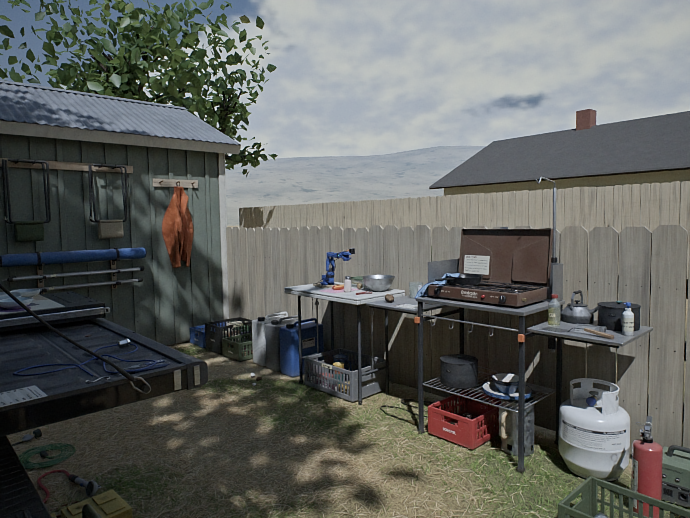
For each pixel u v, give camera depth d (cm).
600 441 225.6
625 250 247.4
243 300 522.1
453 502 216.9
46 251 425.7
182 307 511.8
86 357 151.7
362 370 340.8
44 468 254.0
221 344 462.7
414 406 325.4
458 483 232.1
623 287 249.0
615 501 215.1
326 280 373.8
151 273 488.5
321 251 422.4
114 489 232.4
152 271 489.1
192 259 515.9
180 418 316.3
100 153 452.3
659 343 238.6
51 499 224.1
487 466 247.6
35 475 245.8
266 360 418.6
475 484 230.9
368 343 386.6
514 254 277.0
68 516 202.5
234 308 537.5
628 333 216.4
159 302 495.0
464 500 218.1
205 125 565.5
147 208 483.4
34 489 117.8
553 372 278.1
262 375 401.1
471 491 225.1
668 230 233.1
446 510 211.1
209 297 531.3
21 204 411.9
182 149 505.5
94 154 448.9
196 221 518.8
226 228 540.1
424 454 260.4
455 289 267.0
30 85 509.0
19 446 277.2
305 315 444.3
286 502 217.9
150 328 489.8
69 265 438.3
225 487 232.3
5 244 405.4
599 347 259.0
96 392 123.4
